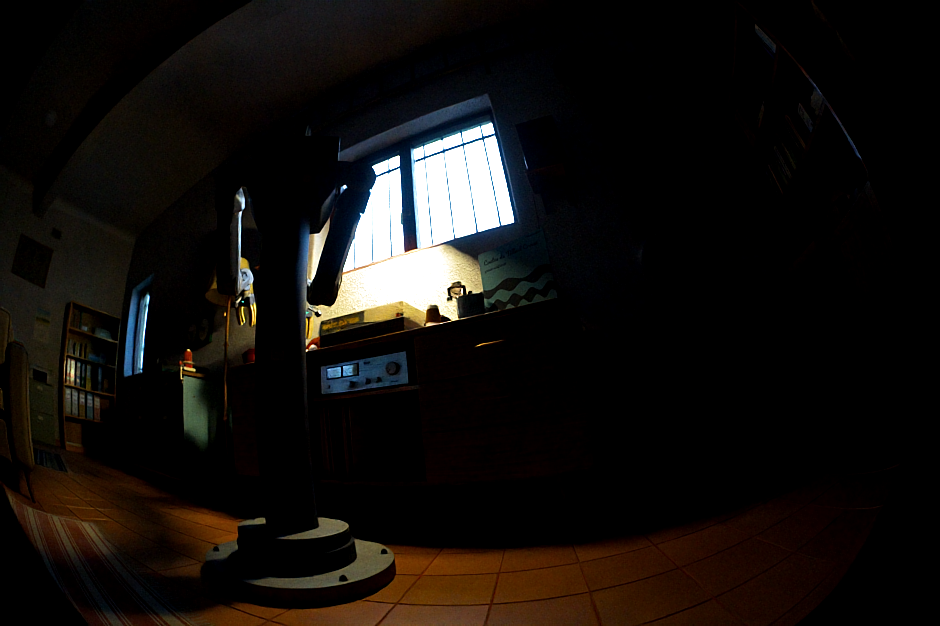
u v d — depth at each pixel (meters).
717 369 1.363
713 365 1.376
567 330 1.237
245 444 1.688
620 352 1.568
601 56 1.947
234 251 1.316
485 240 1.963
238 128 3.077
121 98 1.839
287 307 1.010
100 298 3.629
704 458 1.281
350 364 1.578
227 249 1.290
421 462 1.505
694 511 0.890
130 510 1.071
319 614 0.563
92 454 2.781
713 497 0.929
